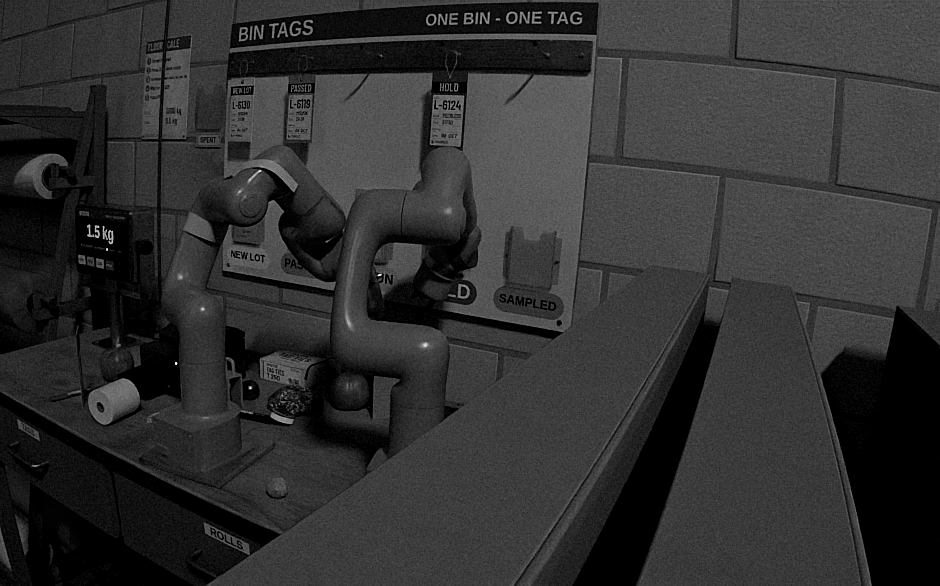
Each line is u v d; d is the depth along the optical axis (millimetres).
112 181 1869
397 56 1349
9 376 1309
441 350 905
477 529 292
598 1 1178
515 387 486
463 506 312
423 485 330
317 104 1468
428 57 1320
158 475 995
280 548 263
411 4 1342
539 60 1223
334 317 915
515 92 1266
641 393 489
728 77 1105
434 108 1302
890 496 1015
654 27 1144
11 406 1207
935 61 932
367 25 1377
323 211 1105
